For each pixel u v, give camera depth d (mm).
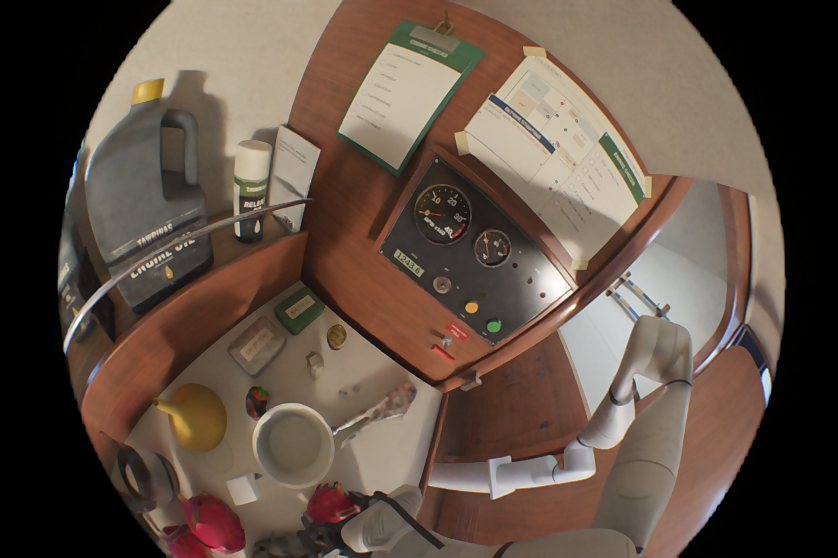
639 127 94
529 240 234
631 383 163
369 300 440
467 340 404
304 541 61
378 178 295
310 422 260
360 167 293
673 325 103
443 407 442
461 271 290
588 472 206
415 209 257
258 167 192
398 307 420
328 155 296
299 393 286
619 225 194
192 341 158
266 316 333
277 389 262
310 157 257
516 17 85
